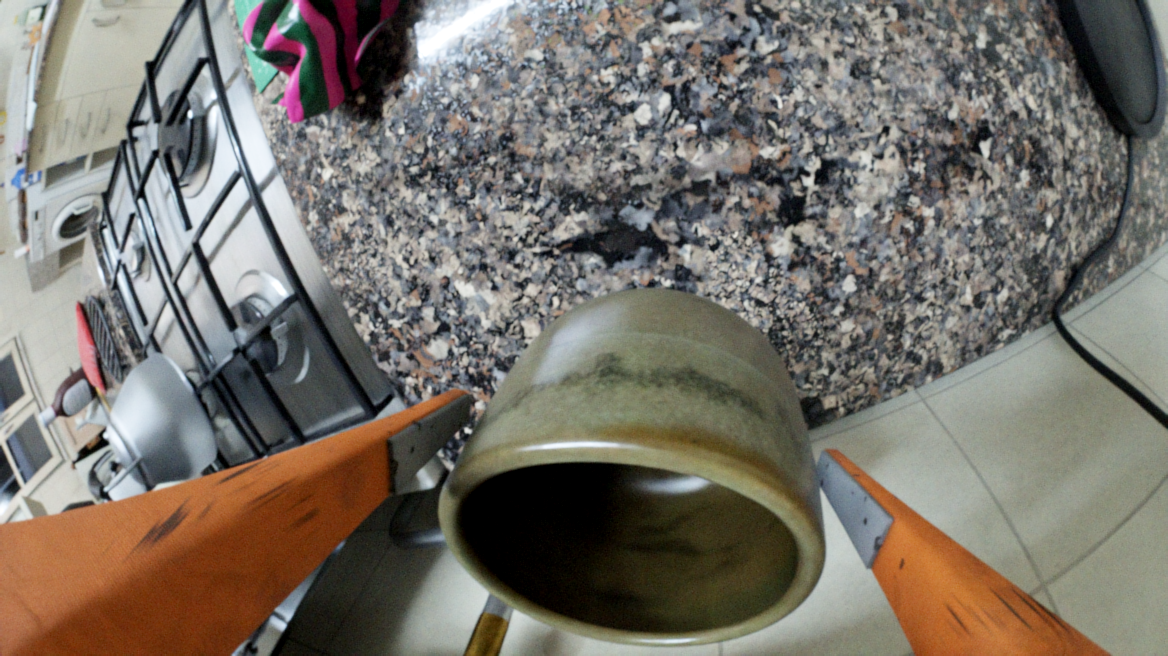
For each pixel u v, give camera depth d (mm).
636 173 192
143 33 604
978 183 154
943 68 134
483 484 88
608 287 218
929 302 188
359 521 52
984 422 166
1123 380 86
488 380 256
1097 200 124
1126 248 123
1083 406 118
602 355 71
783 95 163
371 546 341
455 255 225
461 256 224
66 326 1204
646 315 83
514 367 91
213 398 406
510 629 205
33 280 821
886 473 185
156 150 227
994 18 107
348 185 216
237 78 226
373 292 244
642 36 162
